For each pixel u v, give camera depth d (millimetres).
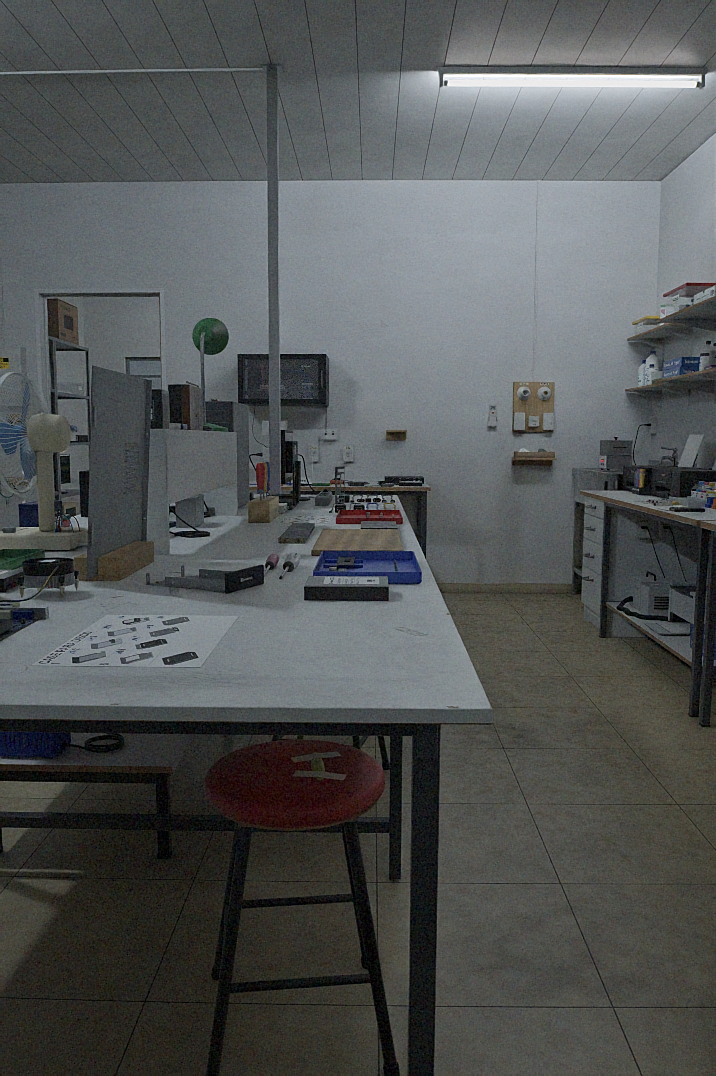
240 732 914
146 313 9325
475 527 5802
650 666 3960
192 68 3832
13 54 3672
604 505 4468
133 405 1795
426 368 5672
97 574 1626
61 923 1839
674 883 2013
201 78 3941
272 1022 1528
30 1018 1530
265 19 3377
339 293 5619
